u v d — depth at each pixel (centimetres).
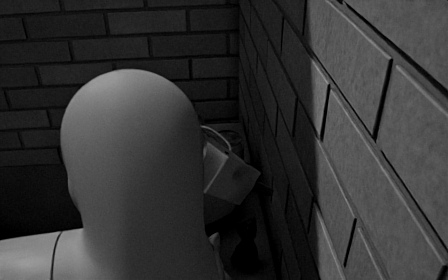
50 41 118.6
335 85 40.0
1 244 21.8
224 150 52.9
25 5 112.2
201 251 21.2
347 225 38.0
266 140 81.3
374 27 30.5
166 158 20.2
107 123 19.9
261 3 78.1
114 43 120.3
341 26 36.6
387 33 27.8
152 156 20.0
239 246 74.9
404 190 27.3
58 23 115.9
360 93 33.2
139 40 120.4
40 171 143.4
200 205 21.4
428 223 24.4
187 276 20.4
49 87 126.7
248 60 104.2
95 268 20.0
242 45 114.1
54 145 138.0
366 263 33.5
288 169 62.7
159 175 20.0
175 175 20.3
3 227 156.8
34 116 131.5
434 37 22.2
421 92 23.9
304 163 52.9
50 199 150.7
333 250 42.8
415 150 25.0
